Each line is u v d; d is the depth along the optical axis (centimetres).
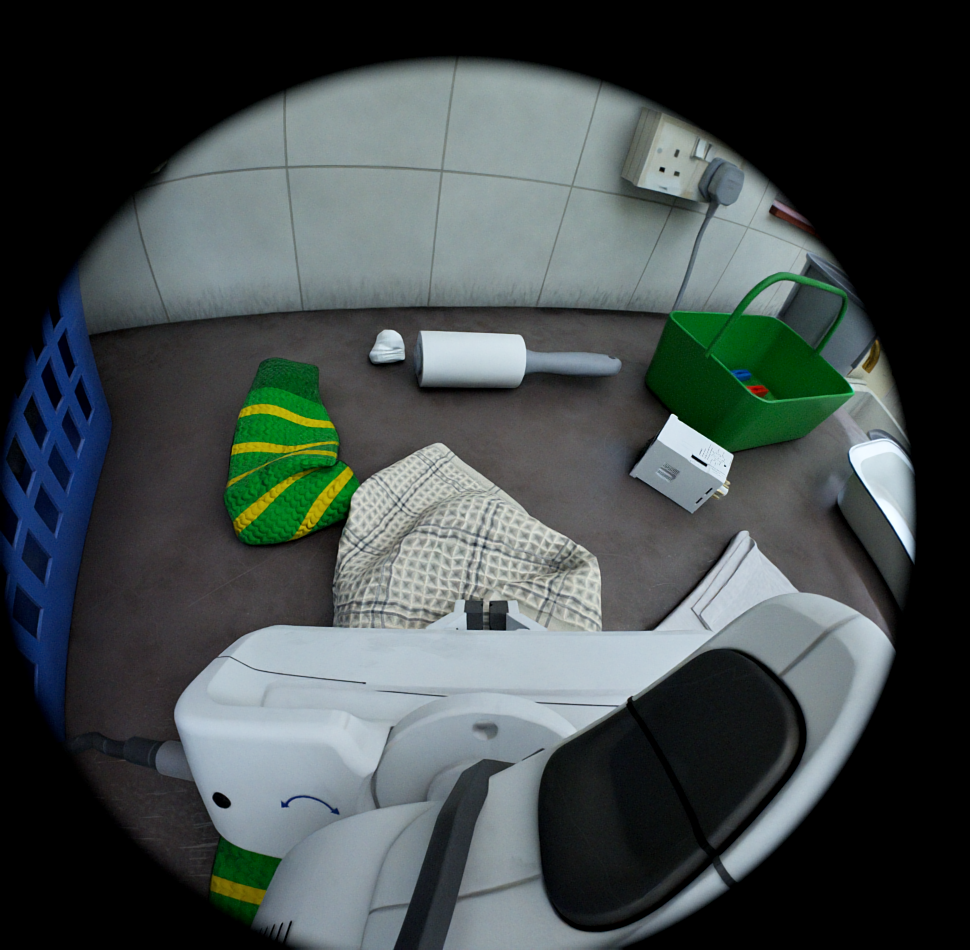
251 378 37.3
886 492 42.7
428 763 10.2
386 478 29.7
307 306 44.7
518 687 12.5
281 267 40.3
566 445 37.9
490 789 5.2
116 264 33.9
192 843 17.4
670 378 41.7
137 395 34.2
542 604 20.6
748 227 48.6
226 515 28.6
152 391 34.7
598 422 40.6
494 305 51.2
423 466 32.1
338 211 37.4
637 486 36.2
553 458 36.7
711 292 57.4
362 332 44.0
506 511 23.1
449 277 46.5
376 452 34.1
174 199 31.4
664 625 27.2
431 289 47.2
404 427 36.3
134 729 19.9
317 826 10.0
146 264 35.3
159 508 28.1
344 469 28.5
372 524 27.2
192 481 29.8
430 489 31.7
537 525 22.5
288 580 26.5
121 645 22.3
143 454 30.6
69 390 23.4
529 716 9.6
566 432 39.0
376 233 40.2
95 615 23.0
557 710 11.7
